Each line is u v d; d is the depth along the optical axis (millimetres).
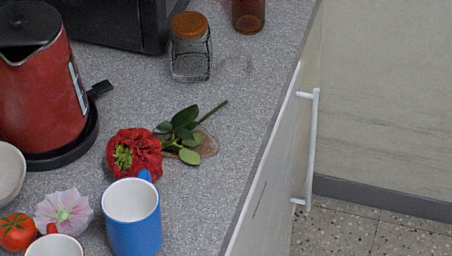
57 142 1363
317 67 2159
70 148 1387
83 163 1392
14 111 1315
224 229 1299
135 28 1517
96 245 1280
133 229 1200
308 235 2430
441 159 2304
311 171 1781
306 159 2306
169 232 1296
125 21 1513
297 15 1644
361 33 2104
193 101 1487
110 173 1377
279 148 1599
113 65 1552
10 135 1352
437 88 2147
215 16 1644
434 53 2078
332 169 2454
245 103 1482
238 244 1403
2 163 1354
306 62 1973
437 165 2323
